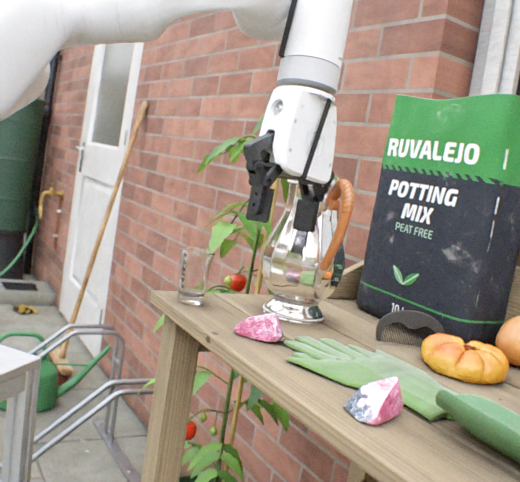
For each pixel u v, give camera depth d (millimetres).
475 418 471
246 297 942
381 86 1300
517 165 797
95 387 2574
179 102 2258
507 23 1138
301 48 694
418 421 541
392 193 938
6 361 1013
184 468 1969
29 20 650
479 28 1208
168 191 2273
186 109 2195
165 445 867
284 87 702
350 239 1348
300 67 693
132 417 2351
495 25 1157
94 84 3356
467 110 817
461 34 1184
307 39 692
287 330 786
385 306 930
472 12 1190
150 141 2487
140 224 2503
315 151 715
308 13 694
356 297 1074
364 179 1324
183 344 853
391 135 958
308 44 692
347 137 1387
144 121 2573
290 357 652
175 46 2347
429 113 884
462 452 486
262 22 701
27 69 678
